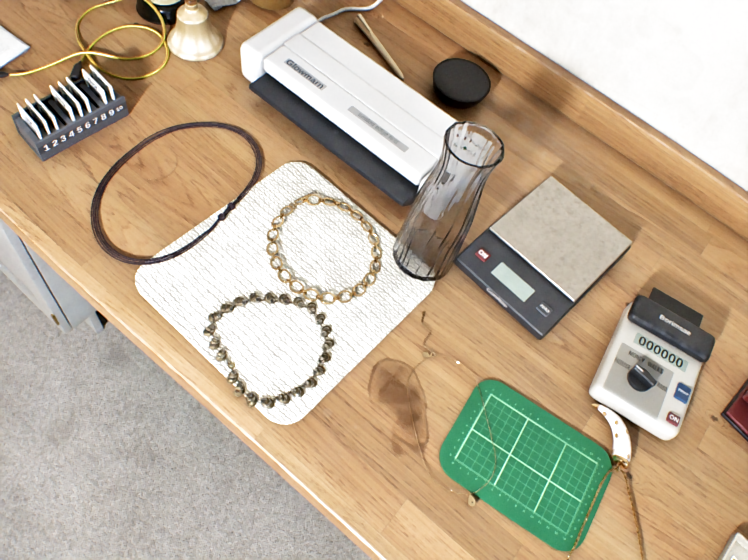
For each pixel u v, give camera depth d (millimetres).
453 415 746
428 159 844
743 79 816
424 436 729
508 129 983
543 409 764
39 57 910
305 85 874
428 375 765
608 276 877
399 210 877
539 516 702
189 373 722
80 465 1369
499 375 780
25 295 1532
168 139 874
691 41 830
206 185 847
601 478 734
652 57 881
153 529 1332
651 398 759
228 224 819
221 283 777
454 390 761
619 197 950
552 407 771
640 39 875
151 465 1393
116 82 908
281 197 852
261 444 696
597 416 774
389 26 1053
